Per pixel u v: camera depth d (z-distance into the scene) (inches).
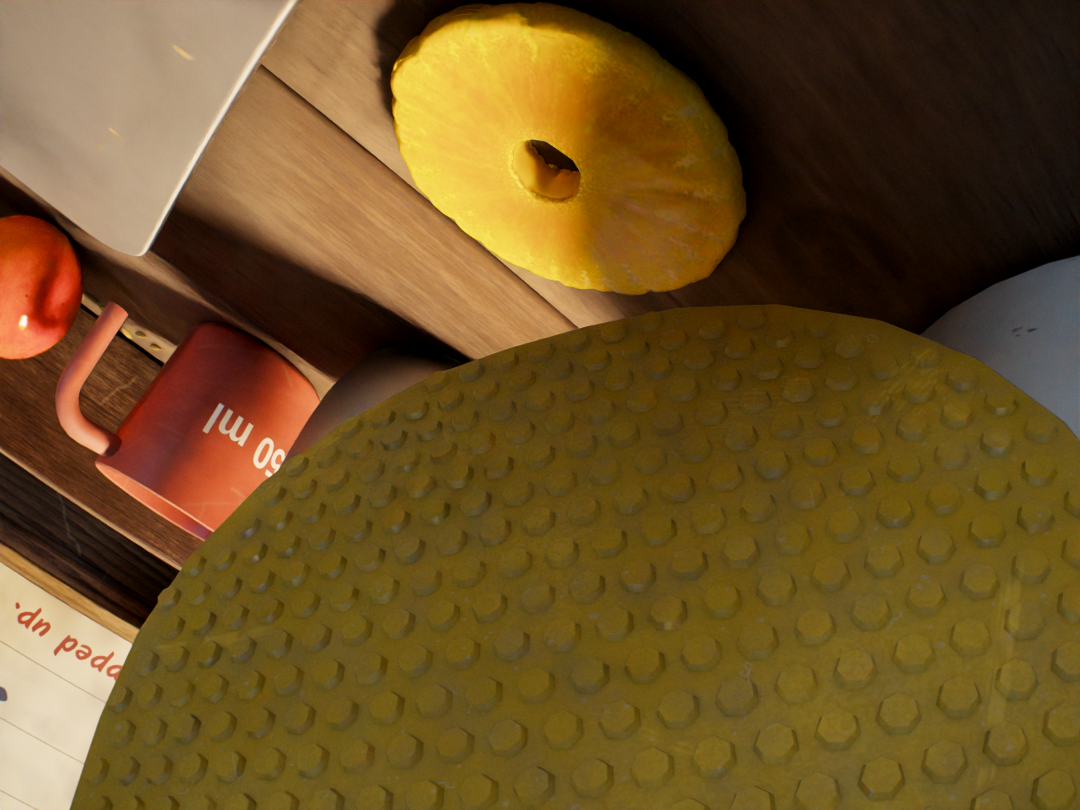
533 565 2.78
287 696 2.69
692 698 2.17
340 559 3.09
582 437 3.13
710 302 7.12
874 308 6.19
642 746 2.14
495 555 2.87
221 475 12.16
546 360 3.63
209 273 11.53
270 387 12.85
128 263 12.71
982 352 4.49
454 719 2.41
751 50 4.68
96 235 9.47
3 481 18.48
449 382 3.77
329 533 3.22
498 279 8.33
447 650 2.59
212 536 3.52
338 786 2.35
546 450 3.15
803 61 4.57
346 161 7.62
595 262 6.75
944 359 2.79
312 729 2.55
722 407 2.99
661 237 6.11
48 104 6.98
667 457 2.94
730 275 6.68
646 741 2.15
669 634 2.39
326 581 3.06
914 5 3.87
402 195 7.74
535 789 2.12
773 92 4.89
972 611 2.06
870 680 2.03
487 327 9.32
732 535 2.58
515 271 8.07
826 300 6.38
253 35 5.00
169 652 3.01
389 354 10.43
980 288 5.43
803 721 2.03
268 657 2.86
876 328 3.05
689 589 2.48
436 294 9.17
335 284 10.05
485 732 2.34
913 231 5.31
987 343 4.52
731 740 2.06
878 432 2.63
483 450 3.31
